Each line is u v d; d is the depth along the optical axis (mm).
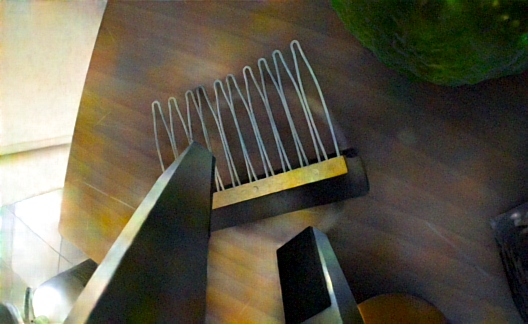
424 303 106
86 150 172
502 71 76
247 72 137
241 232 149
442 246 122
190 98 147
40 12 232
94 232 180
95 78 163
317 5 123
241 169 144
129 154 163
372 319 102
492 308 118
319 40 125
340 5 88
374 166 126
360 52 121
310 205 130
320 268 104
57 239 1294
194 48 143
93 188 175
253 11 132
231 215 143
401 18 69
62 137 330
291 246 120
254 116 139
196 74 144
